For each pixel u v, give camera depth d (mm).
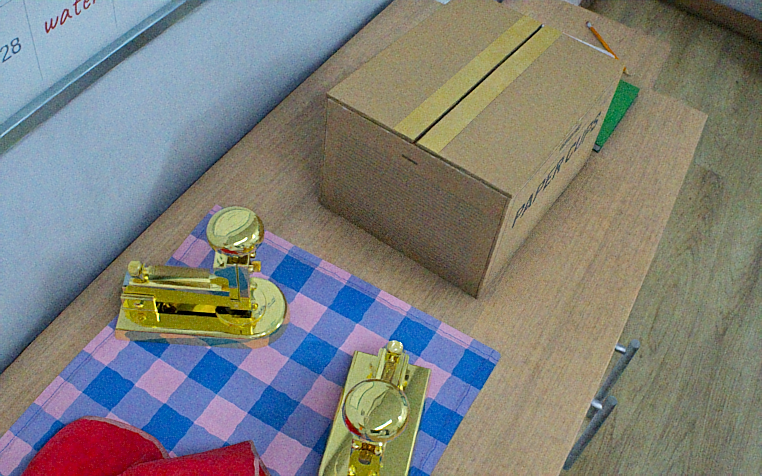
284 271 762
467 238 718
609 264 813
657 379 1795
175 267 676
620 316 770
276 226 799
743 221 2175
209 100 808
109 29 602
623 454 1660
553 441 673
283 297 723
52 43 550
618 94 987
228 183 831
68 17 552
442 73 749
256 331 695
